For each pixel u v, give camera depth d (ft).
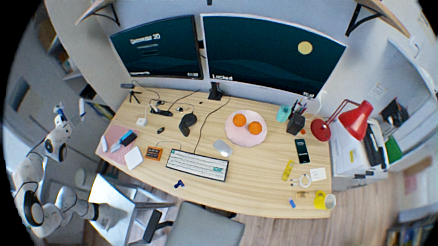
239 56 1.524
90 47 1.415
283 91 1.854
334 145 2.245
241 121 2.198
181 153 2.088
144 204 2.164
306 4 0.991
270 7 1.194
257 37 1.244
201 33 1.739
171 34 1.351
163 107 2.692
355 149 1.586
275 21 1.026
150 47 1.548
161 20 1.166
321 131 2.307
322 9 0.954
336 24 1.033
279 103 2.767
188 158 2.048
